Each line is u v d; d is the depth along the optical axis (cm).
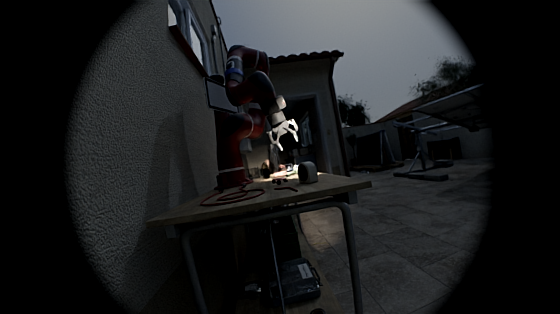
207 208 47.7
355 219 225.1
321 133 388.5
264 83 76.3
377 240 162.8
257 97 79.0
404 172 418.8
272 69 366.5
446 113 330.5
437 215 181.9
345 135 839.7
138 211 46.4
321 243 179.6
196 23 149.5
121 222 39.5
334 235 192.2
